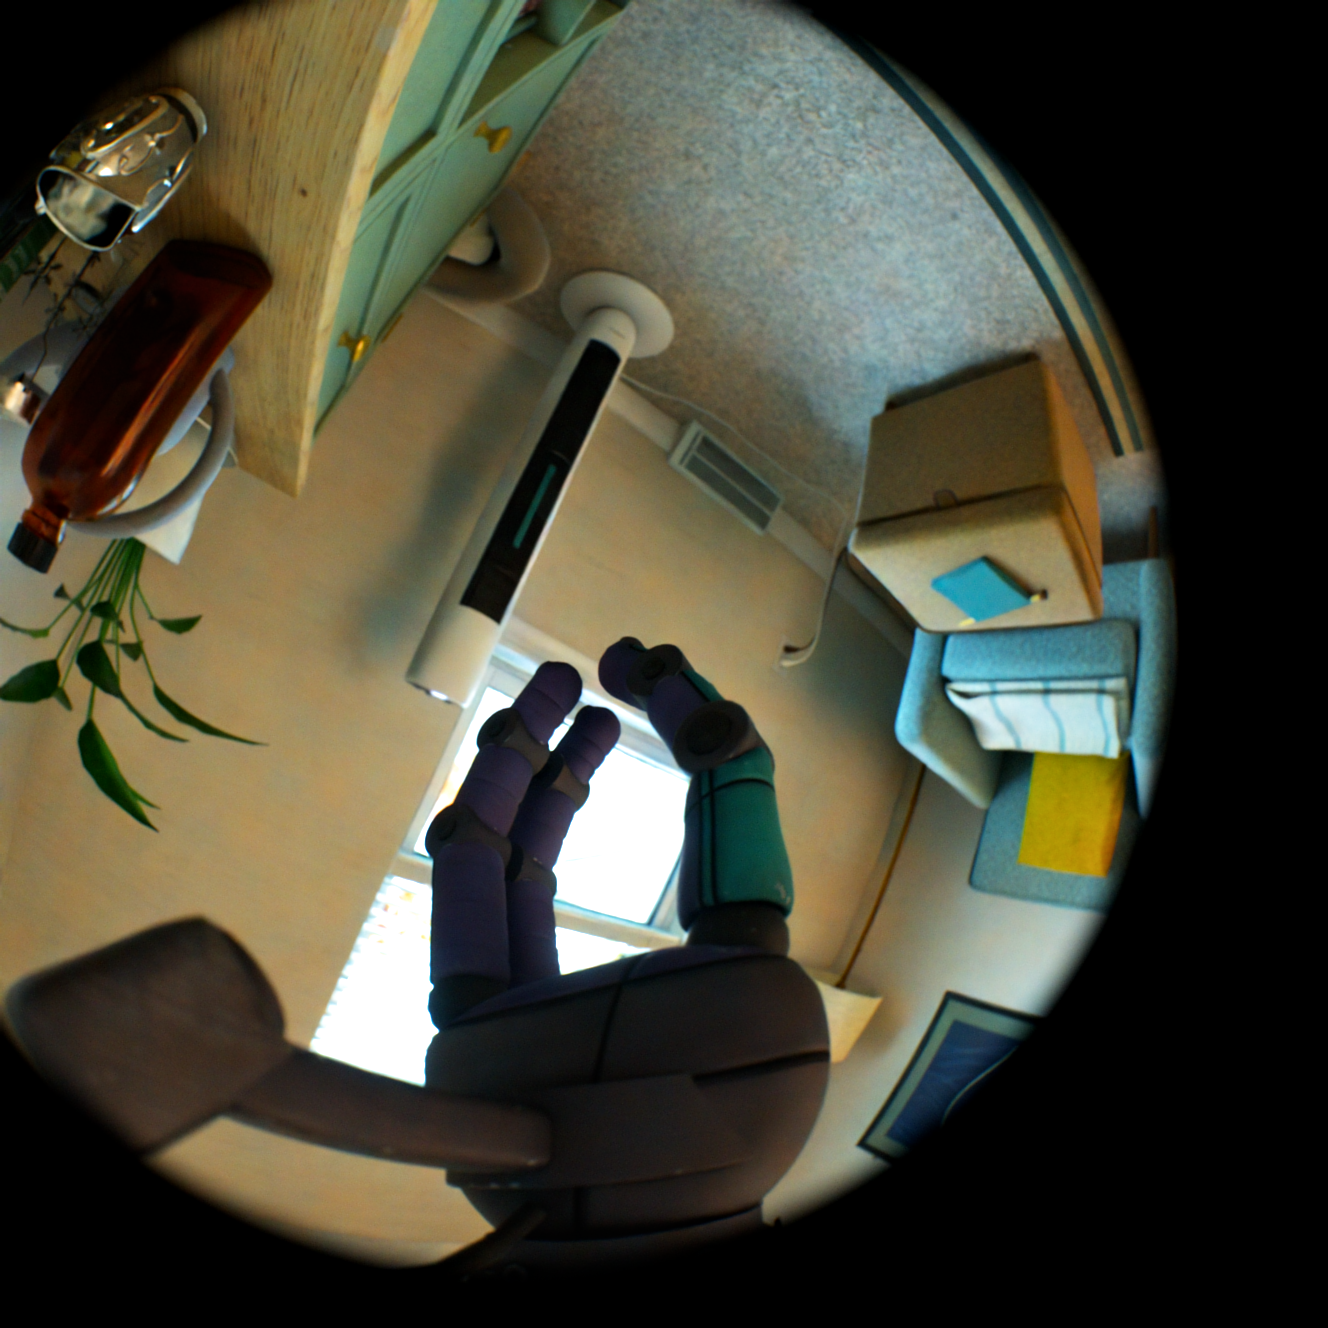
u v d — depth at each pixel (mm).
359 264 415
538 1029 57
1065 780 1043
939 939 1415
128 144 141
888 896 1715
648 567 1508
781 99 583
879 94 476
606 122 775
